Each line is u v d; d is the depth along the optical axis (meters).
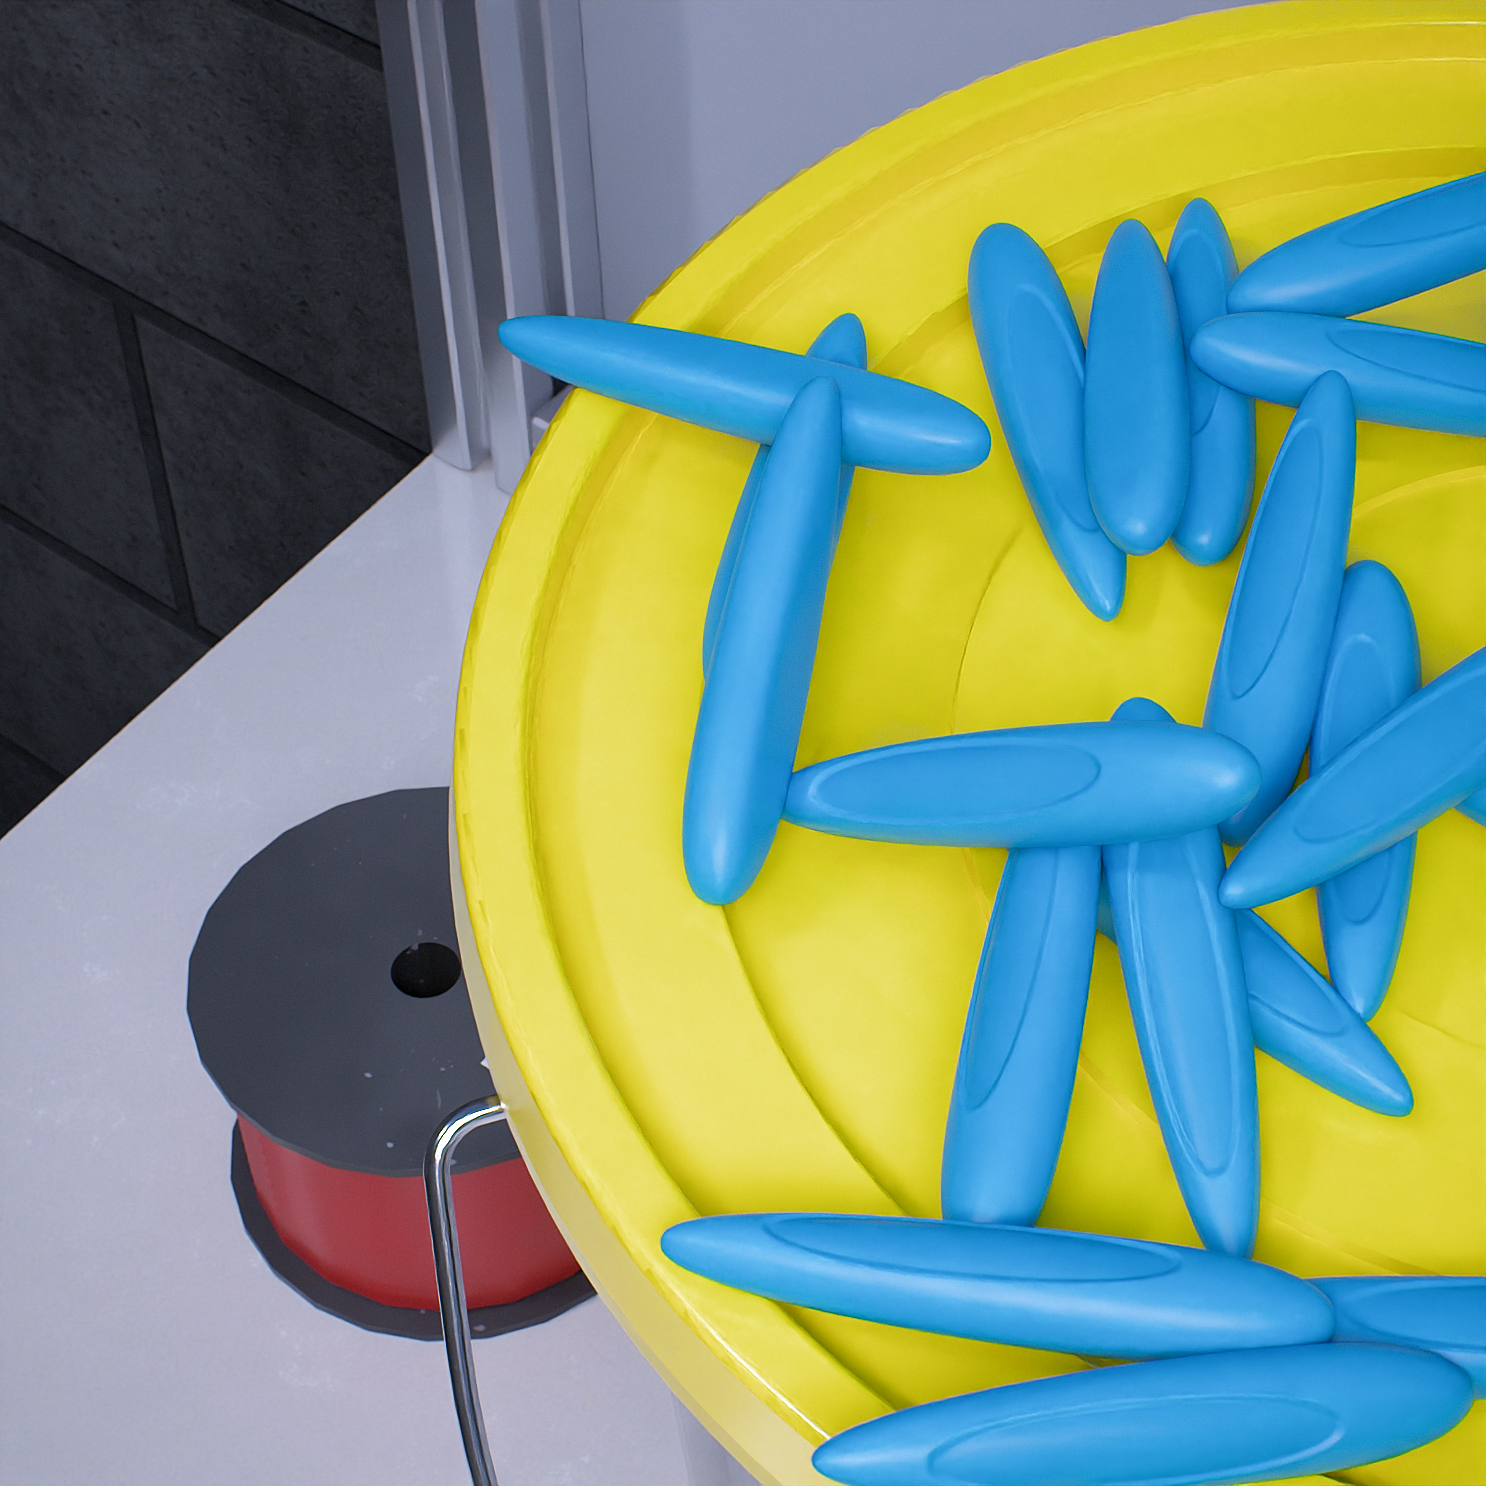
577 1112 0.434
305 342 1.389
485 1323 0.859
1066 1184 0.442
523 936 0.453
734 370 0.502
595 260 1.014
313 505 1.467
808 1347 0.410
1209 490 0.501
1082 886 0.446
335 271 1.341
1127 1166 0.443
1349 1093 0.442
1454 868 0.472
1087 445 0.502
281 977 0.841
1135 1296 0.402
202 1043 0.829
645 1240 0.421
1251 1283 0.403
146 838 0.970
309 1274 0.870
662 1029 0.452
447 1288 0.464
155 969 0.940
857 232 0.554
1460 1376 0.402
